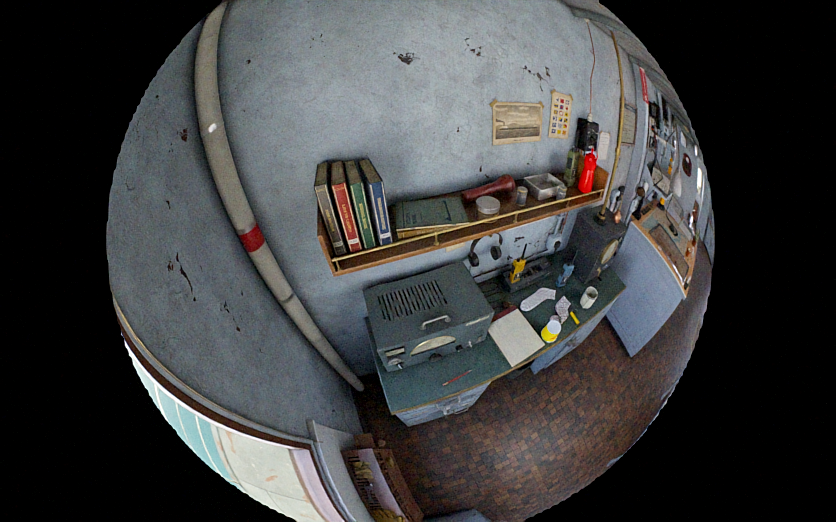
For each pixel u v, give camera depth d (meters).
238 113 0.477
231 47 0.320
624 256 1.442
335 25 0.416
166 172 0.272
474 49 0.555
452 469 1.032
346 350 1.318
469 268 1.161
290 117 0.553
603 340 1.574
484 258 1.151
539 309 1.082
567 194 0.823
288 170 0.645
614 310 1.591
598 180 0.799
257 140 0.553
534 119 0.759
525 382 1.508
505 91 0.671
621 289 1.045
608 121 0.847
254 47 0.365
